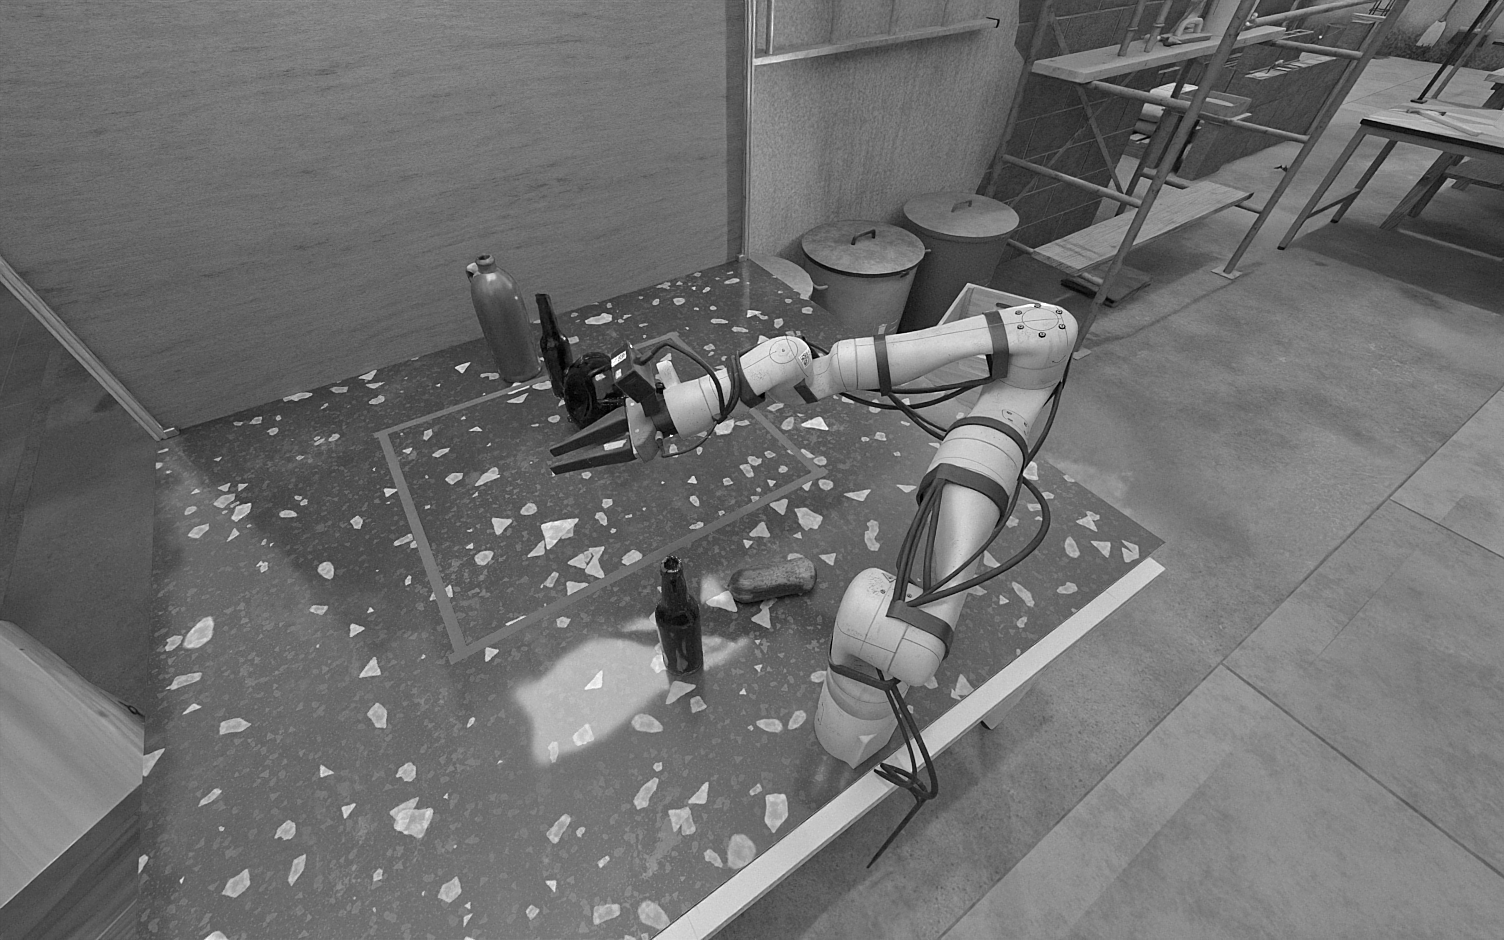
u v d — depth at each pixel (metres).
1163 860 1.411
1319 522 2.130
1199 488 2.250
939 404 1.287
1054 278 3.396
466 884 0.684
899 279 2.271
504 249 1.380
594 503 1.093
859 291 2.277
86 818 0.899
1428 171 3.615
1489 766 1.553
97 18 0.862
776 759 0.778
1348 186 4.333
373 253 1.239
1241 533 2.098
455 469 1.157
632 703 0.831
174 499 1.106
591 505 1.089
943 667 0.865
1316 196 3.399
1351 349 2.885
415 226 1.250
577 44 1.208
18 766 0.952
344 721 0.816
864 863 1.410
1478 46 6.635
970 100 2.578
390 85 1.087
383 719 0.817
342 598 0.953
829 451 1.186
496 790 0.753
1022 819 1.473
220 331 1.177
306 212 1.135
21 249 0.962
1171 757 1.574
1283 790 1.516
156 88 0.934
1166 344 2.924
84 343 1.076
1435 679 1.719
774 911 1.347
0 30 0.823
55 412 2.605
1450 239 3.717
